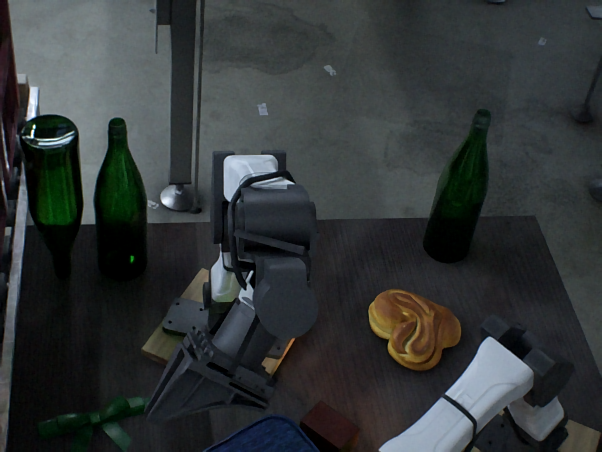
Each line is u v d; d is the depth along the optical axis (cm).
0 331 158.2
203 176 283.3
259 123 302.8
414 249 179.1
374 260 176.2
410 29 348.4
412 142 303.6
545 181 296.7
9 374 151.6
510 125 314.6
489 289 173.9
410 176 292.2
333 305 167.8
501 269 177.7
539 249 182.4
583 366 163.6
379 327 162.3
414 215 280.4
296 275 93.4
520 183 294.9
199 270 170.4
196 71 318.5
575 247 277.6
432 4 361.8
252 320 100.1
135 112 300.8
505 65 338.4
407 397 155.7
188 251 173.3
